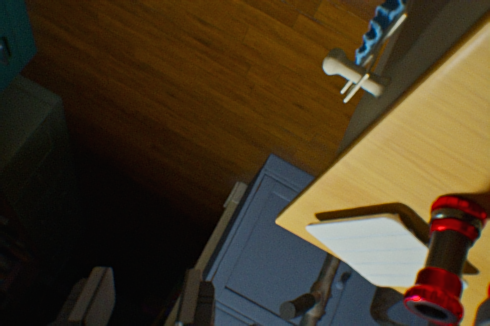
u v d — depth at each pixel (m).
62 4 1.852
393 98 0.395
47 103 2.526
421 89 0.314
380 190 0.433
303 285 1.893
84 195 3.945
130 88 2.155
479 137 0.326
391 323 1.770
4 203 2.583
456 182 0.376
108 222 4.329
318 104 1.666
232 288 1.823
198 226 3.311
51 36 2.087
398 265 0.505
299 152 1.971
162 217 3.503
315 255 1.951
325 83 1.563
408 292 0.363
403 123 0.347
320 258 1.951
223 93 1.865
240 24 1.513
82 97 2.448
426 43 0.385
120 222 4.144
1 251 3.884
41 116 2.490
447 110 0.318
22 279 5.413
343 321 1.877
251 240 1.911
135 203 3.514
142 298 7.206
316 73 1.543
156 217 3.568
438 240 0.381
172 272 4.851
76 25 1.929
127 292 7.383
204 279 1.879
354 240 0.502
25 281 5.412
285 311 0.816
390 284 0.555
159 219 3.576
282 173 2.047
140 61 1.938
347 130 0.505
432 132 0.342
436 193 0.399
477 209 0.381
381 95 0.437
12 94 2.497
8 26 1.930
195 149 2.367
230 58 1.672
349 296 1.920
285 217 0.571
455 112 0.317
